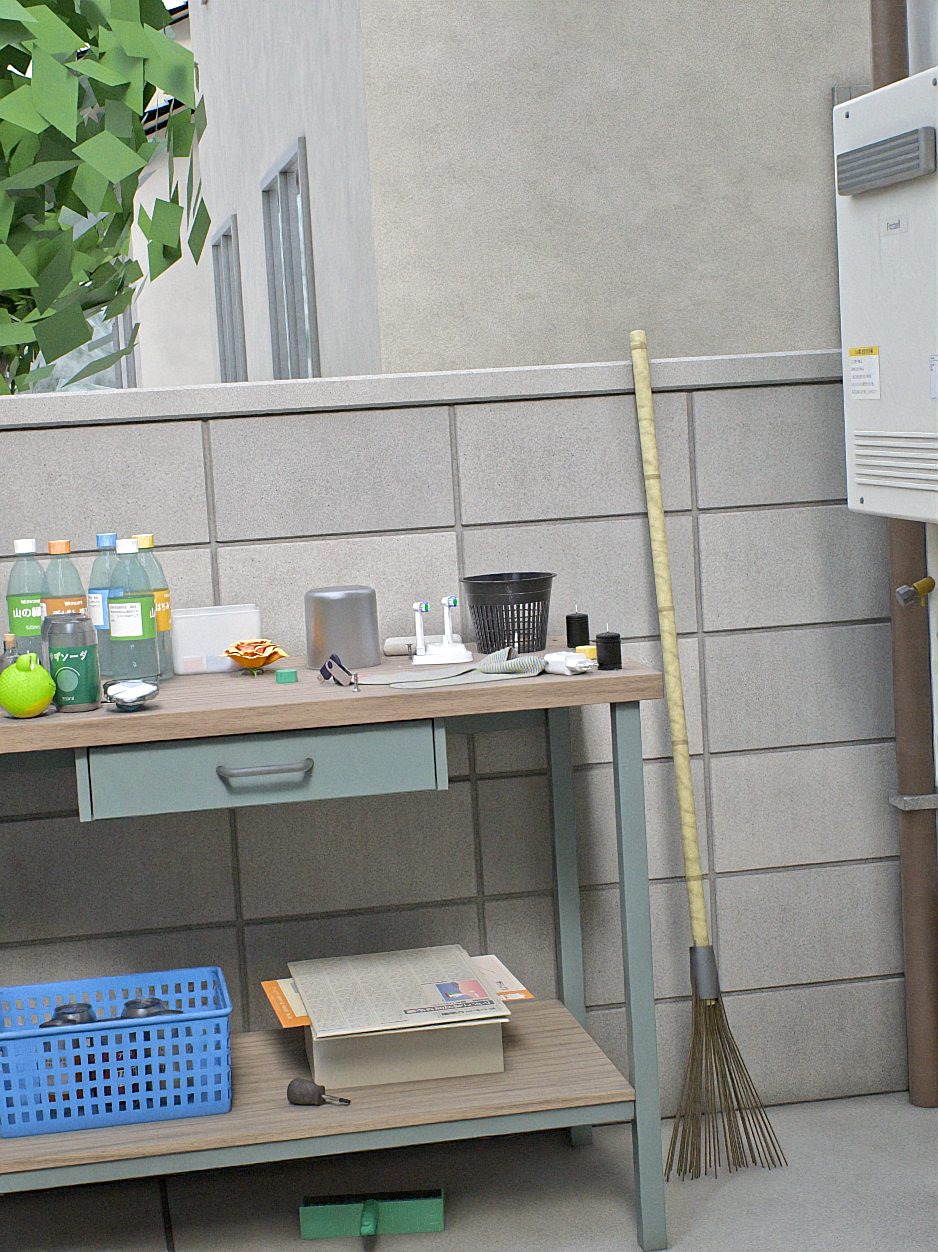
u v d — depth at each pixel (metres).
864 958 3.739
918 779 3.635
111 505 3.451
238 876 3.543
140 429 3.448
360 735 3.015
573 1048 3.337
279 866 3.547
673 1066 3.695
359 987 3.308
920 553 3.603
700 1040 3.426
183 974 3.332
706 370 3.588
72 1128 3.088
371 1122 3.065
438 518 3.544
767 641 3.660
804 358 3.616
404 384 3.503
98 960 3.509
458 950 3.486
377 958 3.469
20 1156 2.999
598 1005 3.666
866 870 3.725
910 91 2.985
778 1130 3.623
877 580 3.683
